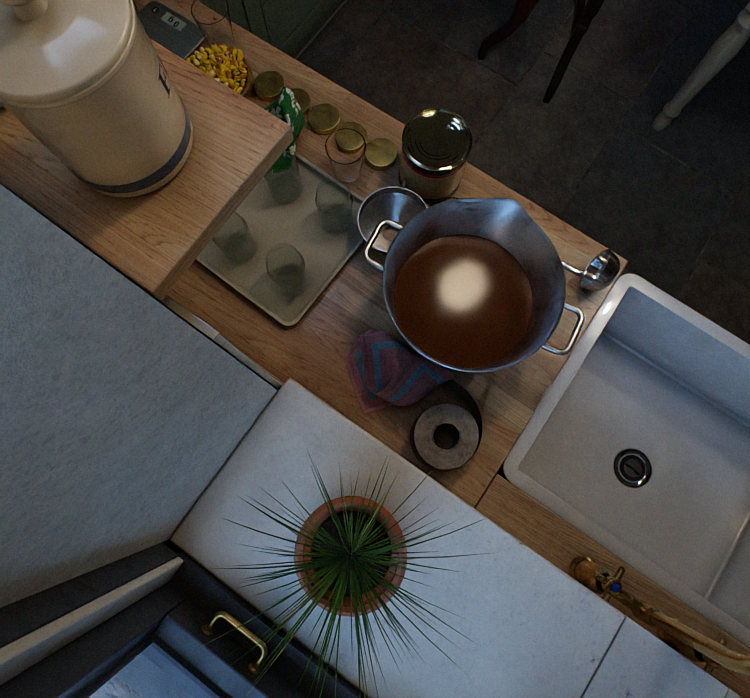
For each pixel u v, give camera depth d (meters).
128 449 0.434
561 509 0.905
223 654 0.628
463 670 0.691
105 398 0.351
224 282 0.991
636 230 1.984
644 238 1.977
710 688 0.683
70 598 0.466
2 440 0.280
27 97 0.309
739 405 1.115
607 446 1.153
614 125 2.085
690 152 2.057
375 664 0.693
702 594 1.084
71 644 0.470
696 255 1.960
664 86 2.124
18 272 0.222
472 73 2.144
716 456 1.145
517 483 0.915
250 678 0.619
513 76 2.140
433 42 2.179
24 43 0.307
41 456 0.324
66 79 0.309
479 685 0.687
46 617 0.422
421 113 0.927
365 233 0.953
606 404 1.173
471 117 2.098
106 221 0.433
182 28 1.098
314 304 0.980
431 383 0.923
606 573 0.829
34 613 0.417
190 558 0.727
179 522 0.735
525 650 0.695
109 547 0.537
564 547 0.882
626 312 1.082
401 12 2.215
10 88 0.309
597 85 2.127
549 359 0.953
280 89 0.988
